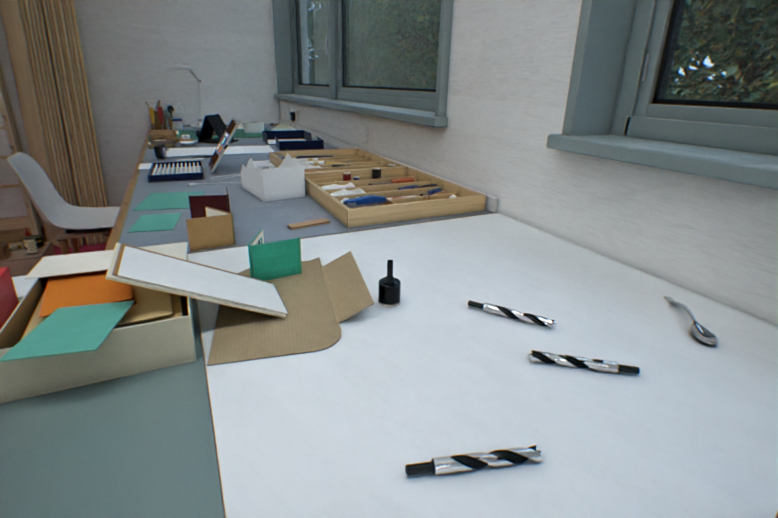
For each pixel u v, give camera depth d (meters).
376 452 0.490
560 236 1.208
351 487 0.447
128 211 1.346
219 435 0.508
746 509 0.434
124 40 3.435
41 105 3.146
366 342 0.697
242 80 3.898
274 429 0.519
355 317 0.771
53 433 0.506
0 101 3.131
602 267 1.012
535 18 1.193
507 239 1.181
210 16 3.641
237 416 0.537
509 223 1.320
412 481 0.455
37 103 3.134
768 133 0.851
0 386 0.544
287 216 1.335
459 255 1.062
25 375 0.552
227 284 0.765
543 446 0.504
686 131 0.987
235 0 3.685
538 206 1.269
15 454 0.477
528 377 0.623
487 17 1.367
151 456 0.479
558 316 0.791
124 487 0.442
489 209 1.448
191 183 1.689
